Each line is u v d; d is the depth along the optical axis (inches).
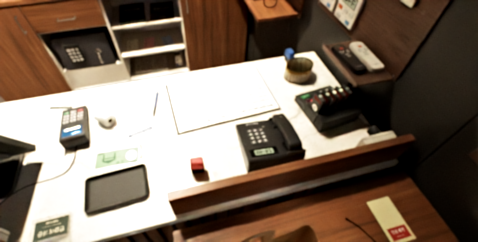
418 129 31.66
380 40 34.22
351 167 32.78
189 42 84.91
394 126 35.19
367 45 36.63
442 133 28.79
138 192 31.52
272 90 42.98
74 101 41.18
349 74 33.24
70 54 78.17
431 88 29.02
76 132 34.96
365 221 29.56
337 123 36.96
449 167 28.77
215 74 44.84
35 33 70.82
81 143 35.57
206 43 86.88
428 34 28.05
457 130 27.14
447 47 26.49
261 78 44.30
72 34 75.19
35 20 68.06
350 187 32.17
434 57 28.00
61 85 84.85
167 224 30.04
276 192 31.73
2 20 66.09
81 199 31.09
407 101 32.41
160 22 78.45
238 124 37.35
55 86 84.56
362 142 32.52
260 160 31.38
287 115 39.55
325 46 37.08
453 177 28.54
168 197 26.61
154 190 31.84
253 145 33.44
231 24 83.84
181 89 42.55
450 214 29.74
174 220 29.66
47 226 28.54
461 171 27.56
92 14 70.56
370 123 39.61
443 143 29.00
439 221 29.59
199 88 42.61
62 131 35.20
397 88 33.50
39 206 30.53
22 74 78.51
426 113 30.21
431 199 31.79
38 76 80.35
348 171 33.57
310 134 37.30
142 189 31.76
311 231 21.95
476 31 23.74
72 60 79.83
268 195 31.50
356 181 38.05
